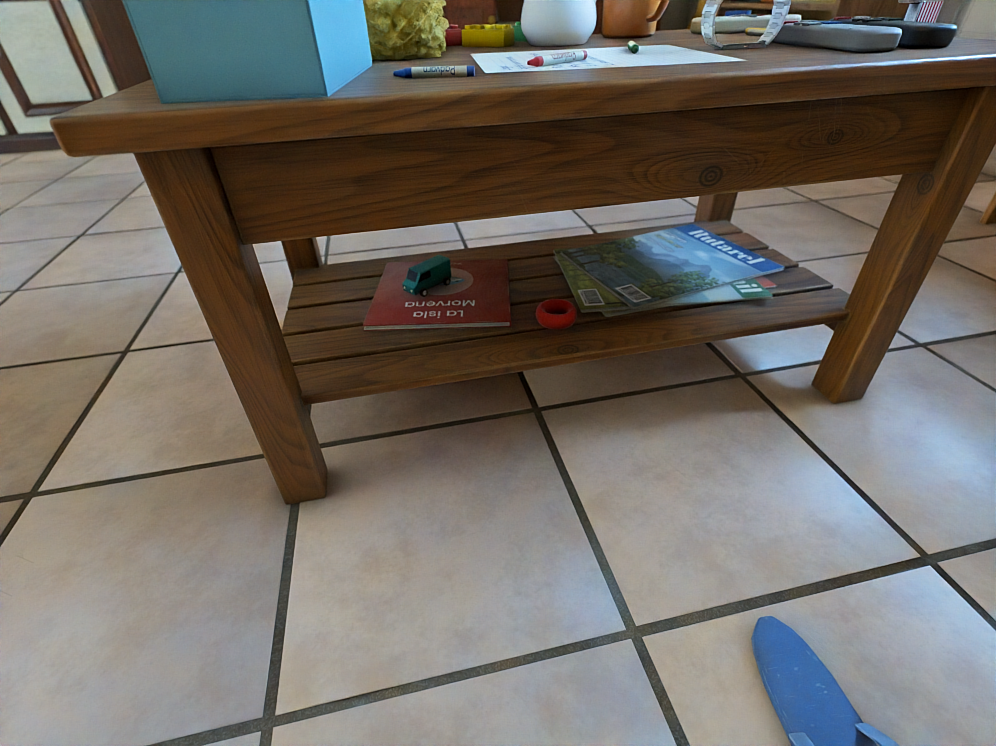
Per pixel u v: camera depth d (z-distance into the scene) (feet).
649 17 2.278
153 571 1.820
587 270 2.560
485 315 2.271
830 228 4.162
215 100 1.186
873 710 1.405
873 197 4.726
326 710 1.452
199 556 1.863
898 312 2.143
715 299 2.320
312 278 2.696
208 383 2.715
